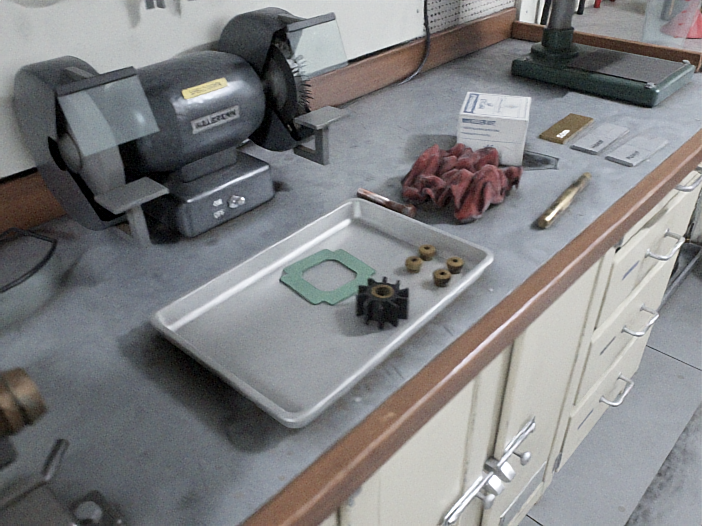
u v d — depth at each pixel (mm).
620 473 1533
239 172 806
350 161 963
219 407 552
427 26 1262
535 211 824
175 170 780
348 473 496
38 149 720
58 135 693
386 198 835
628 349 1468
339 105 1164
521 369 903
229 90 754
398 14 1162
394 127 1071
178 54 858
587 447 1600
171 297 686
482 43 1438
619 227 803
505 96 970
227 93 752
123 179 678
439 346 611
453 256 729
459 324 638
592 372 1270
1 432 279
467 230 788
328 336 623
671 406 1707
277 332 629
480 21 1396
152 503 473
